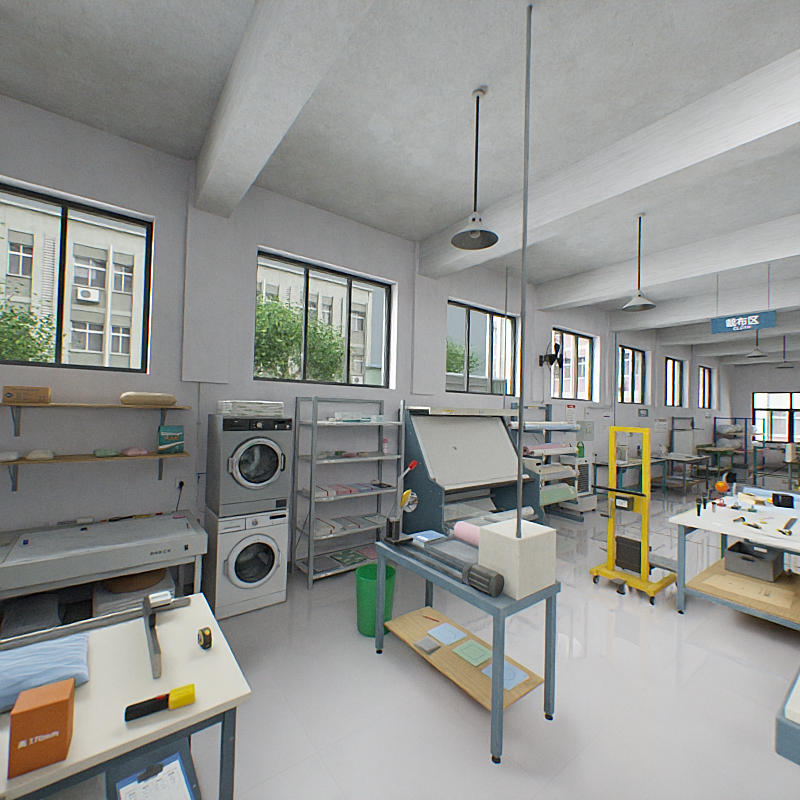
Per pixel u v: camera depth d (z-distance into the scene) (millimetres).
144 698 1313
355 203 4293
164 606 1872
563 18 2219
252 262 3971
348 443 4643
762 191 3865
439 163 3557
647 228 4694
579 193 3449
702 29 2262
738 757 2060
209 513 3483
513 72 2582
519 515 2099
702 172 2870
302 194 4138
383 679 2582
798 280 6162
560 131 3112
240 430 3393
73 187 3128
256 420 3374
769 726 2273
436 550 2708
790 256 4316
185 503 3607
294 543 4177
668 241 5030
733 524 3449
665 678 2664
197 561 2902
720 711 2379
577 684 2583
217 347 3717
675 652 2959
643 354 10053
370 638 3037
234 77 2500
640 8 2154
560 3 2139
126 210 3361
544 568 2203
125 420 3333
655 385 10076
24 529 2919
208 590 3414
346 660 2766
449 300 5849
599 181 3310
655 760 2029
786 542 2986
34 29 2368
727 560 3912
